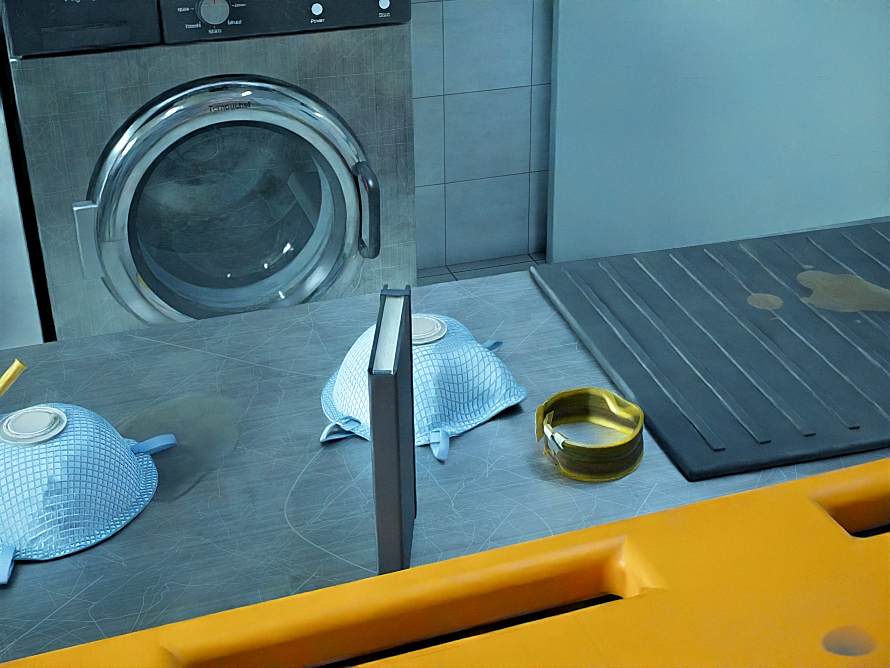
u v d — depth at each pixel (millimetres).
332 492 753
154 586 679
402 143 2087
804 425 793
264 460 784
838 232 1061
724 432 792
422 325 832
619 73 2726
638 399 828
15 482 701
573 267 1006
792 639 586
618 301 952
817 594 614
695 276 983
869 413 810
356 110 2038
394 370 596
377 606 615
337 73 2001
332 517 731
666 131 2817
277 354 902
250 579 683
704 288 967
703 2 2702
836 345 889
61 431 726
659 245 2945
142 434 811
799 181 2963
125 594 673
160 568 692
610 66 2714
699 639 587
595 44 2683
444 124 2774
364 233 2086
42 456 710
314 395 852
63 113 1897
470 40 2708
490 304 968
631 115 2778
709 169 2888
